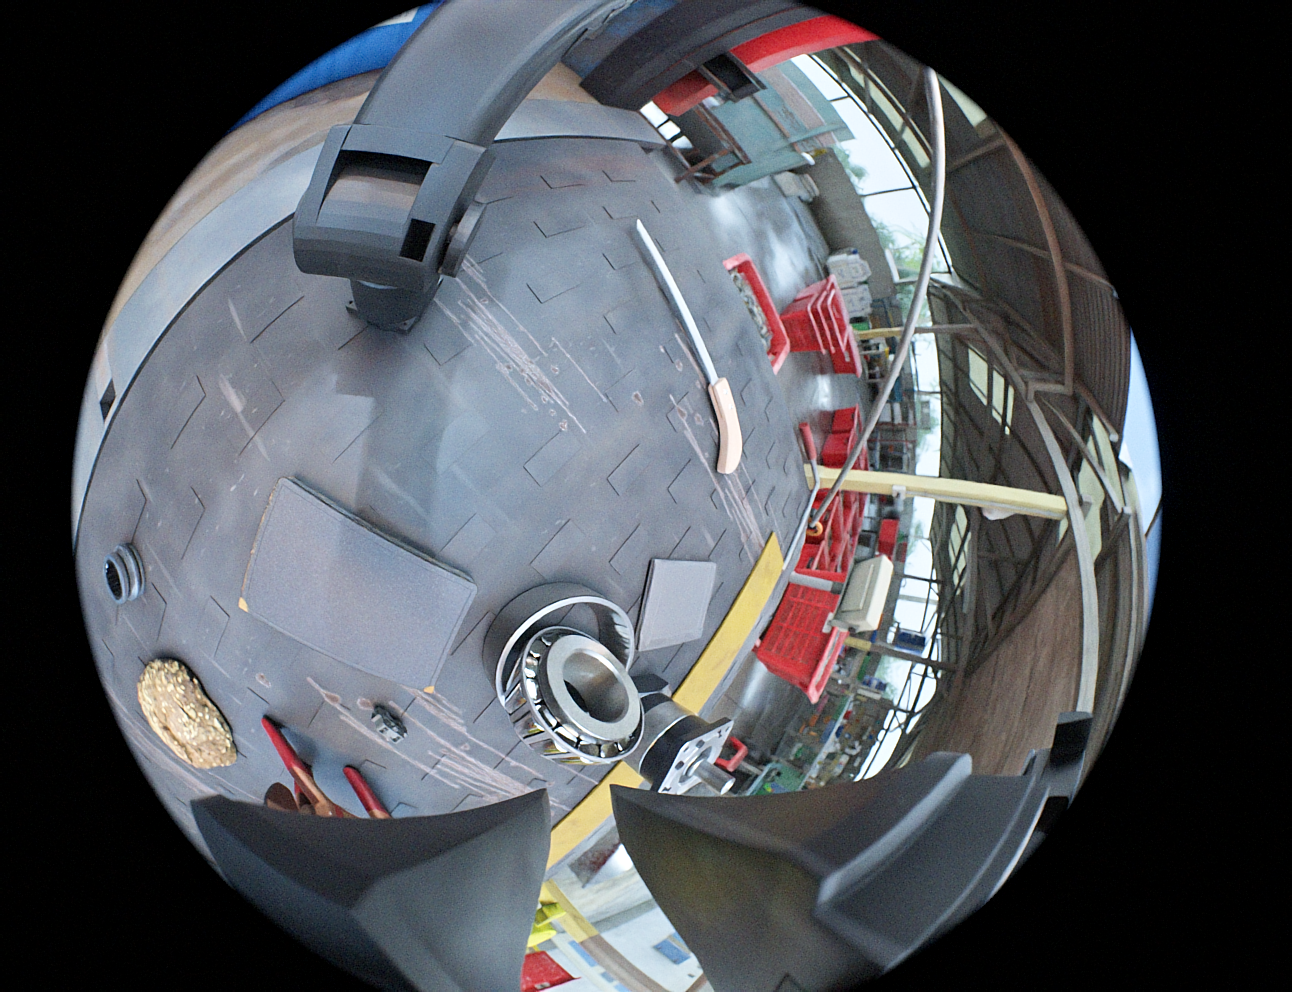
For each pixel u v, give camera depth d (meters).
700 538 0.366
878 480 1.458
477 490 0.208
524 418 0.223
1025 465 1.626
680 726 0.236
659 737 0.230
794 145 0.820
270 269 0.074
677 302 0.291
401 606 0.162
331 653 0.130
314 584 0.125
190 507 0.066
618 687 0.223
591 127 0.192
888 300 3.873
